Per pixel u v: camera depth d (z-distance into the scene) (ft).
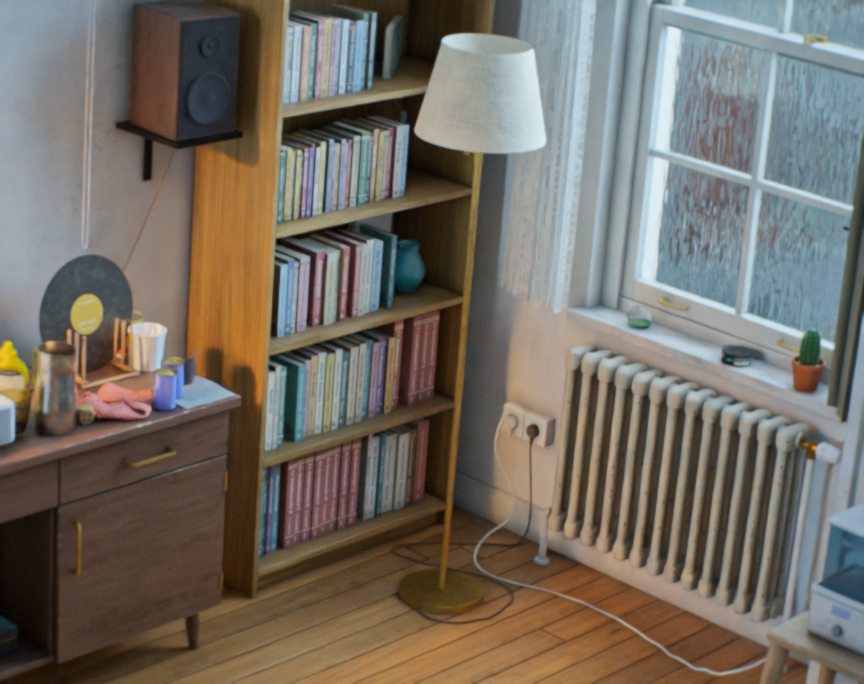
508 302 21.089
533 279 20.218
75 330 18.100
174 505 17.934
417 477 21.398
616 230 20.234
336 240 19.966
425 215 20.995
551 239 20.043
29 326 18.426
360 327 19.888
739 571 19.394
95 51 18.087
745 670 19.220
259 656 18.851
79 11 17.840
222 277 19.258
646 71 19.708
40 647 17.550
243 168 18.782
